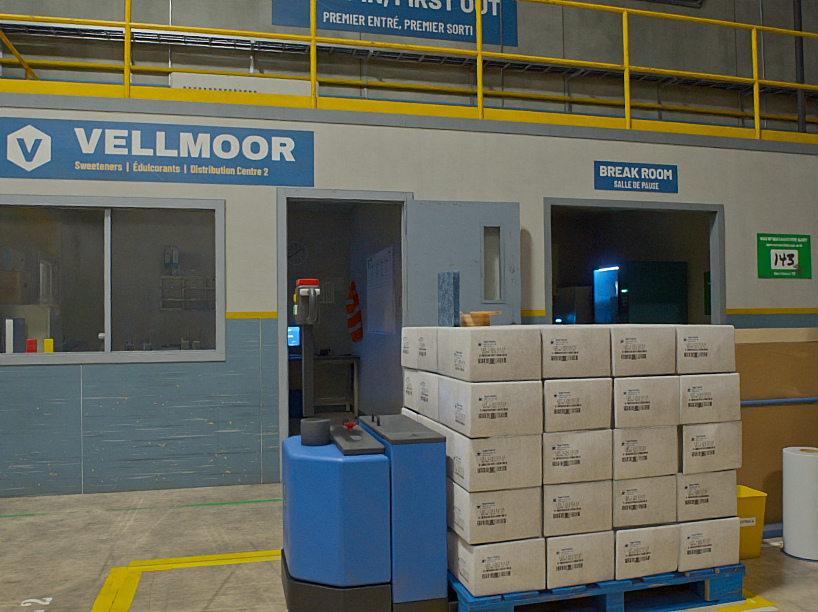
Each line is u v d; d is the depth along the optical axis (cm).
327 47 874.9
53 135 471.1
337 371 897.8
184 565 331.2
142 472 481.0
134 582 308.7
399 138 530.6
